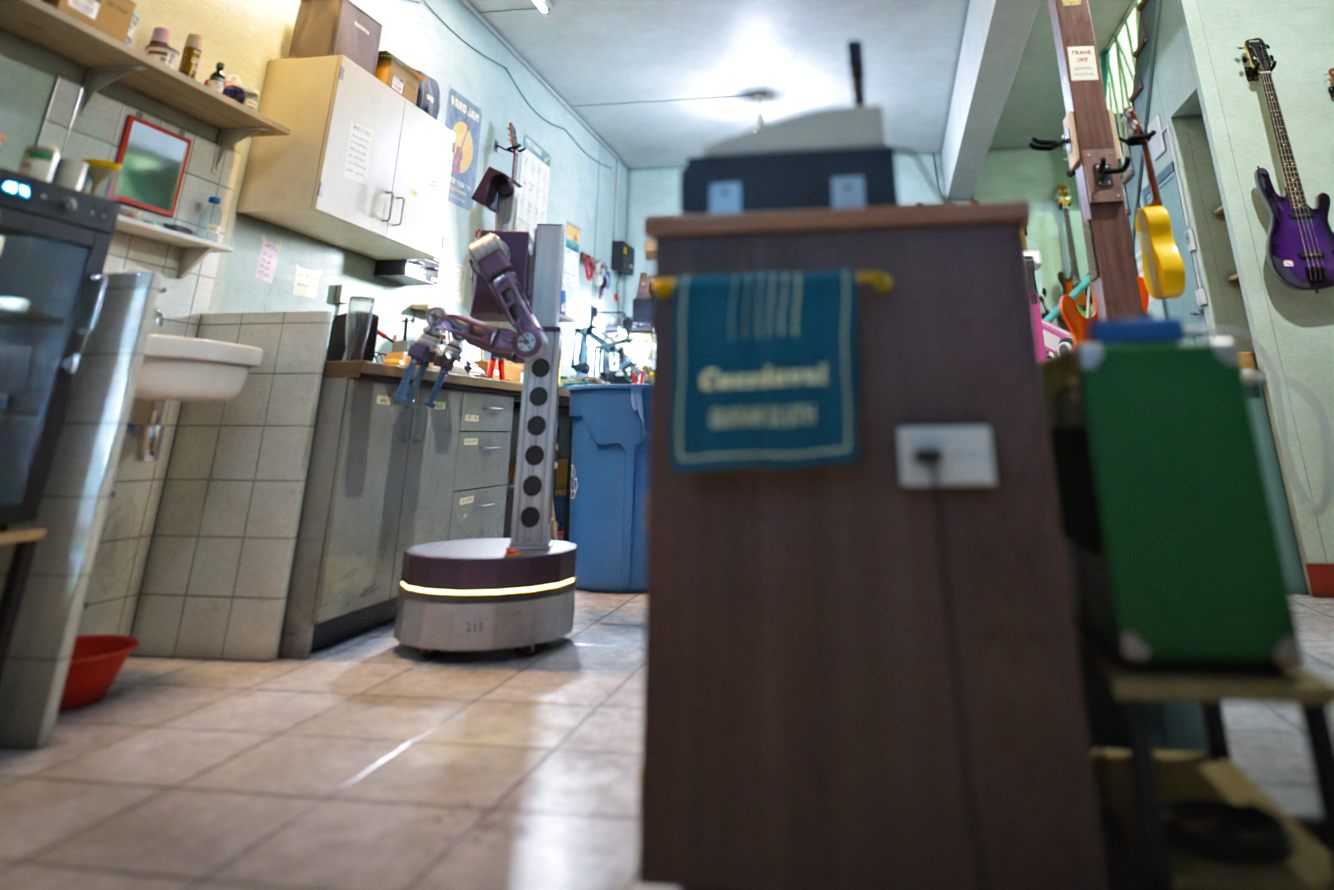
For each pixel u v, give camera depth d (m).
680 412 1.179
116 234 2.545
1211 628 1.101
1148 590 1.128
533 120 5.883
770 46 5.584
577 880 1.228
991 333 1.217
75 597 1.845
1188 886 0.997
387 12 4.143
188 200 2.828
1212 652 1.091
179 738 1.802
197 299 2.835
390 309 3.985
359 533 2.684
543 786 1.556
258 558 2.513
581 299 6.575
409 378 2.634
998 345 1.209
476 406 3.526
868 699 1.074
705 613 1.140
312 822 1.414
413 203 3.656
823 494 1.172
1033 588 1.091
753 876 1.024
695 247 1.333
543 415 2.800
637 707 2.003
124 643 2.181
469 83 4.963
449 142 4.013
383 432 2.856
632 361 6.998
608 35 5.419
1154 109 4.692
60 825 1.399
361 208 3.277
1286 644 1.081
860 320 1.252
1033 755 1.026
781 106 6.601
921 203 7.282
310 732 1.837
